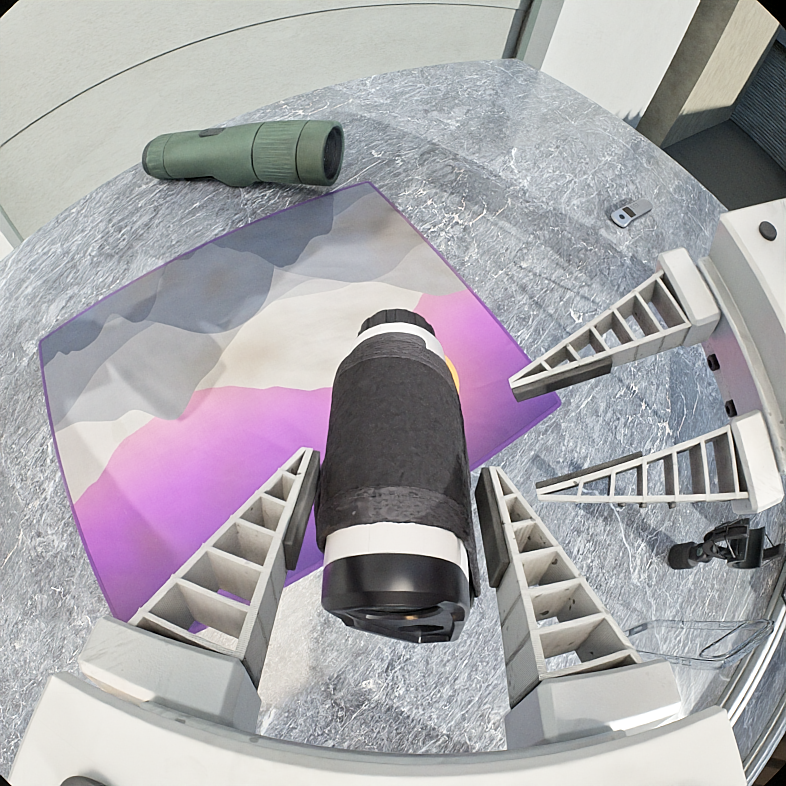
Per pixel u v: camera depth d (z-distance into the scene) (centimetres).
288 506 8.2
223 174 41.8
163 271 39.1
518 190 50.4
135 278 38.7
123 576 26.9
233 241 41.4
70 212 42.8
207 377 34.8
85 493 29.0
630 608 29.9
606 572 31.2
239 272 39.7
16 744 15.8
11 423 30.4
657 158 65.6
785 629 28.0
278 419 33.9
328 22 72.6
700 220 57.6
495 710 25.8
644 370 40.5
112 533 28.1
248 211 43.8
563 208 50.2
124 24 41.3
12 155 45.4
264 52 71.0
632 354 10.7
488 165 52.2
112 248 40.3
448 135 54.7
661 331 9.8
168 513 29.6
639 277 46.7
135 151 70.8
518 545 8.7
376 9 75.6
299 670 26.2
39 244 40.1
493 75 70.3
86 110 52.4
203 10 50.3
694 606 29.9
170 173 42.3
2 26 20.5
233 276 39.4
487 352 38.6
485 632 28.7
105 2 33.6
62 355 33.9
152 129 69.4
